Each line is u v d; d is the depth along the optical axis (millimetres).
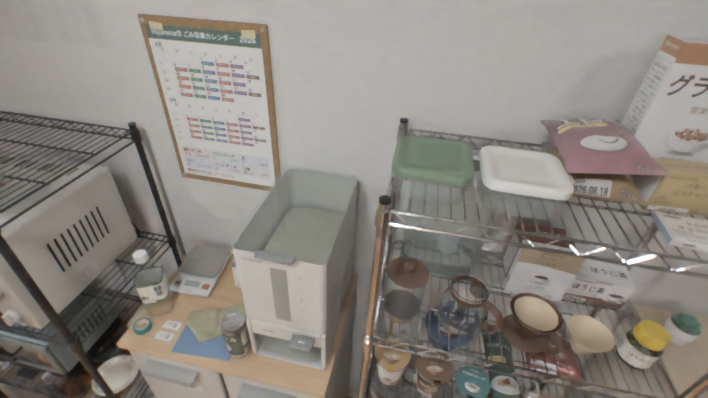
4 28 973
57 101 1078
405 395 1237
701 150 648
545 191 538
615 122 645
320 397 883
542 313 787
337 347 977
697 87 594
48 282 924
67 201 940
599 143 596
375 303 722
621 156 575
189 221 1257
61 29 937
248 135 986
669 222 565
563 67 734
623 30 677
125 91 1004
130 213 1302
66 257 962
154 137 1075
